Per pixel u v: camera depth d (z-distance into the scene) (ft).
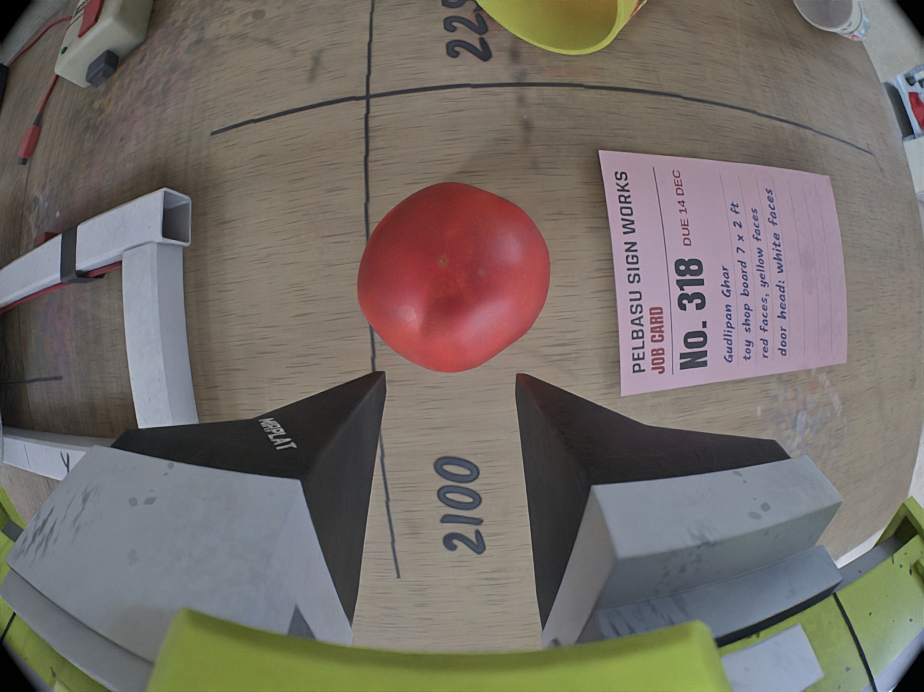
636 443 0.190
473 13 0.518
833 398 0.561
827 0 0.439
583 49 0.462
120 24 0.411
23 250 0.548
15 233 0.544
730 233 0.536
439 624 0.594
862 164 0.522
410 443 0.569
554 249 0.547
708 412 0.563
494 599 0.589
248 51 0.522
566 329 0.555
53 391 0.572
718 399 0.562
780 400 0.561
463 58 0.525
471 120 0.534
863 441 0.568
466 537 0.579
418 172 0.541
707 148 0.532
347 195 0.543
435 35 0.522
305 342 0.559
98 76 0.468
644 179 0.532
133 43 0.490
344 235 0.548
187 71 0.523
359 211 0.545
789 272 0.528
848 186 0.528
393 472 0.572
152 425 0.488
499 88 0.529
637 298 0.542
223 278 0.553
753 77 0.516
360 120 0.534
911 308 0.544
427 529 0.579
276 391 0.565
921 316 0.544
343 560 0.196
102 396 0.570
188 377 0.549
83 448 0.500
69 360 0.566
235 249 0.550
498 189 0.542
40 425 0.580
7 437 0.502
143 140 0.534
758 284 0.538
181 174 0.540
